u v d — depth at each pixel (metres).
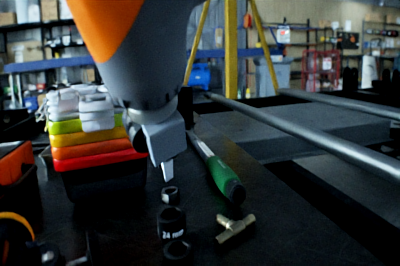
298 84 7.969
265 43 2.484
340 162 2.227
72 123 0.392
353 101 1.240
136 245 0.336
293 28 7.256
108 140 0.417
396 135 1.299
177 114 0.306
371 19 7.930
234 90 2.460
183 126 0.306
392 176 0.465
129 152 0.432
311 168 2.146
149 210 0.418
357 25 8.162
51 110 0.384
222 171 0.455
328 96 1.427
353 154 0.567
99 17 0.190
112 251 0.326
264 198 0.433
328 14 7.804
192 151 0.690
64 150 0.394
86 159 0.409
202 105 1.661
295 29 7.607
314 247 0.310
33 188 0.515
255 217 0.382
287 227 0.353
